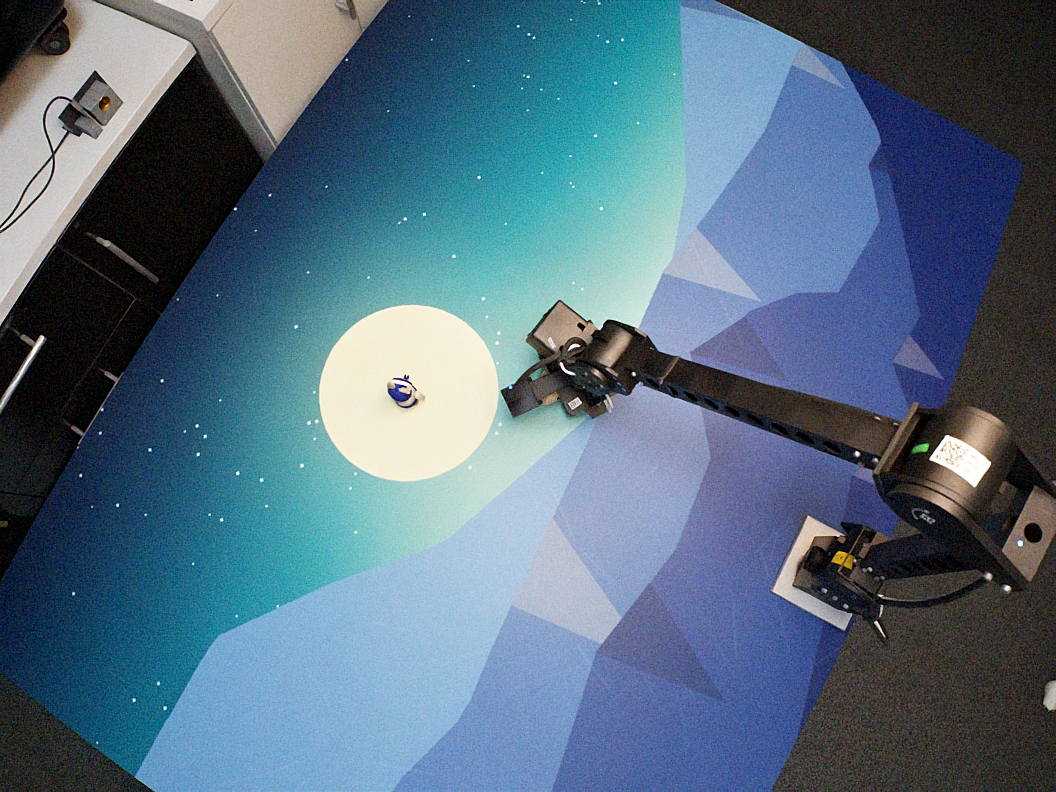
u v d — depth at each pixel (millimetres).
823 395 1020
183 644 949
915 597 1691
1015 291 1870
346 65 1152
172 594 965
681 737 918
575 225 1082
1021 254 1896
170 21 1002
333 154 1113
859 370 1028
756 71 1144
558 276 1063
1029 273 1883
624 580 966
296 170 1108
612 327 759
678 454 1003
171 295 1328
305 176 1105
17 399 1058
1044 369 1819
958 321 1044
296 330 1049
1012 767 1586
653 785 905
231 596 964
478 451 1007
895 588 1697
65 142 988
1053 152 1974
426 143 1116
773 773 905
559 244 1075
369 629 954
